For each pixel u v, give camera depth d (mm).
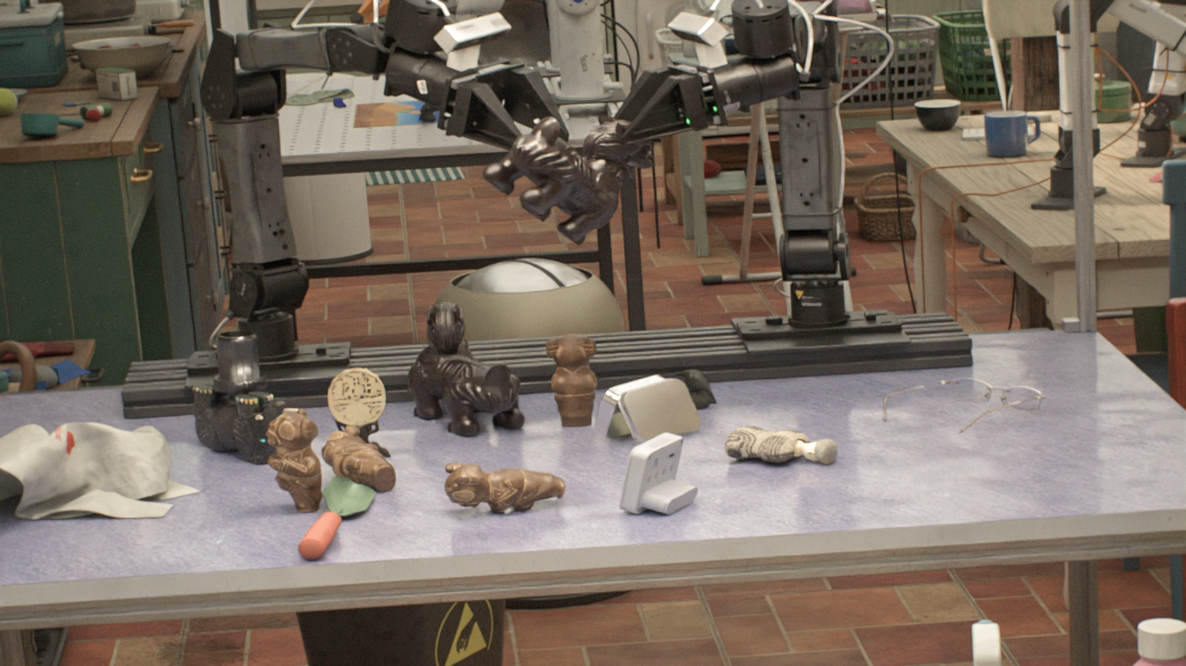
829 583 5442
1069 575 3867
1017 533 2974
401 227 9286
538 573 2967
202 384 3558
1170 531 2994
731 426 3396
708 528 2995
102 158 5821
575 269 5408
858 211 8729
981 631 2787
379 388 3315
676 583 2978
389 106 6994
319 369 3605
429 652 4635
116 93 6401
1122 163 5650
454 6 3253
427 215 9462
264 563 2954
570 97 6704
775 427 3382
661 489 3065
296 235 8718
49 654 5251
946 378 3571
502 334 5255
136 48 6664
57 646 5291
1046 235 5026
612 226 9104
